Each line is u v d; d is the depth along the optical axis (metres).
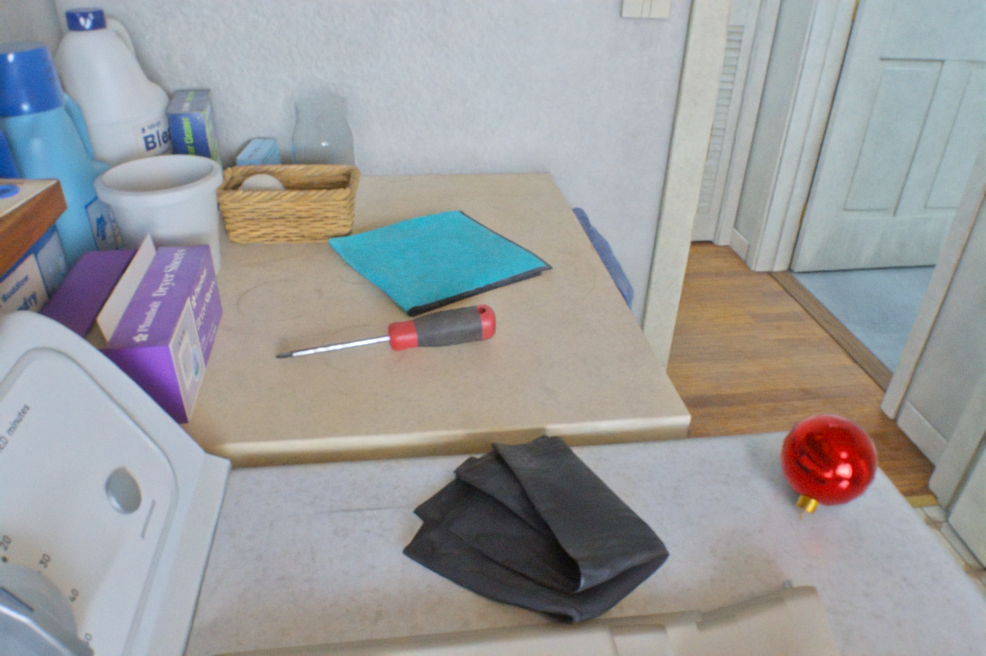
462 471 0.499
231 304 0.719
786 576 0.446
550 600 0.401
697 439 0.564
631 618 0.408
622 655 0.383
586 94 1.033
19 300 0.549
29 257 0.565
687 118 1.058
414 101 1.006
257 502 0.489
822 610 0.402
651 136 1.081
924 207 2.797
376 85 0.987
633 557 0.425
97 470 0.395
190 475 0.478
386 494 0.500
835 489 0.465
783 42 2.556
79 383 0.412
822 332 2.468
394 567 0.445
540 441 0.540
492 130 1.044
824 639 0.383
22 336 0.384
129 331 0.533
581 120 1.053
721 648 0.390
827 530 0.480
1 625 0.282
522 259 0.806
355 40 0.952
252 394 0.593
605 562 0.416
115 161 0.838
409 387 0.608
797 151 2.607
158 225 0.692
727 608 0.413
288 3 0.916
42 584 0.315
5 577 0.298
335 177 0.889
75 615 0.337
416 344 0.650
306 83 0.973
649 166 1.106
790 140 2.580
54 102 0.658
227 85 0.960
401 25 0.949
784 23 2.540
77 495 0.373
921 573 0.450
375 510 0.486
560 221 0.926
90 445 0.399
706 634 0.399
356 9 0.931
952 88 2.524
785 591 0.412
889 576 0.447
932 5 2.344
